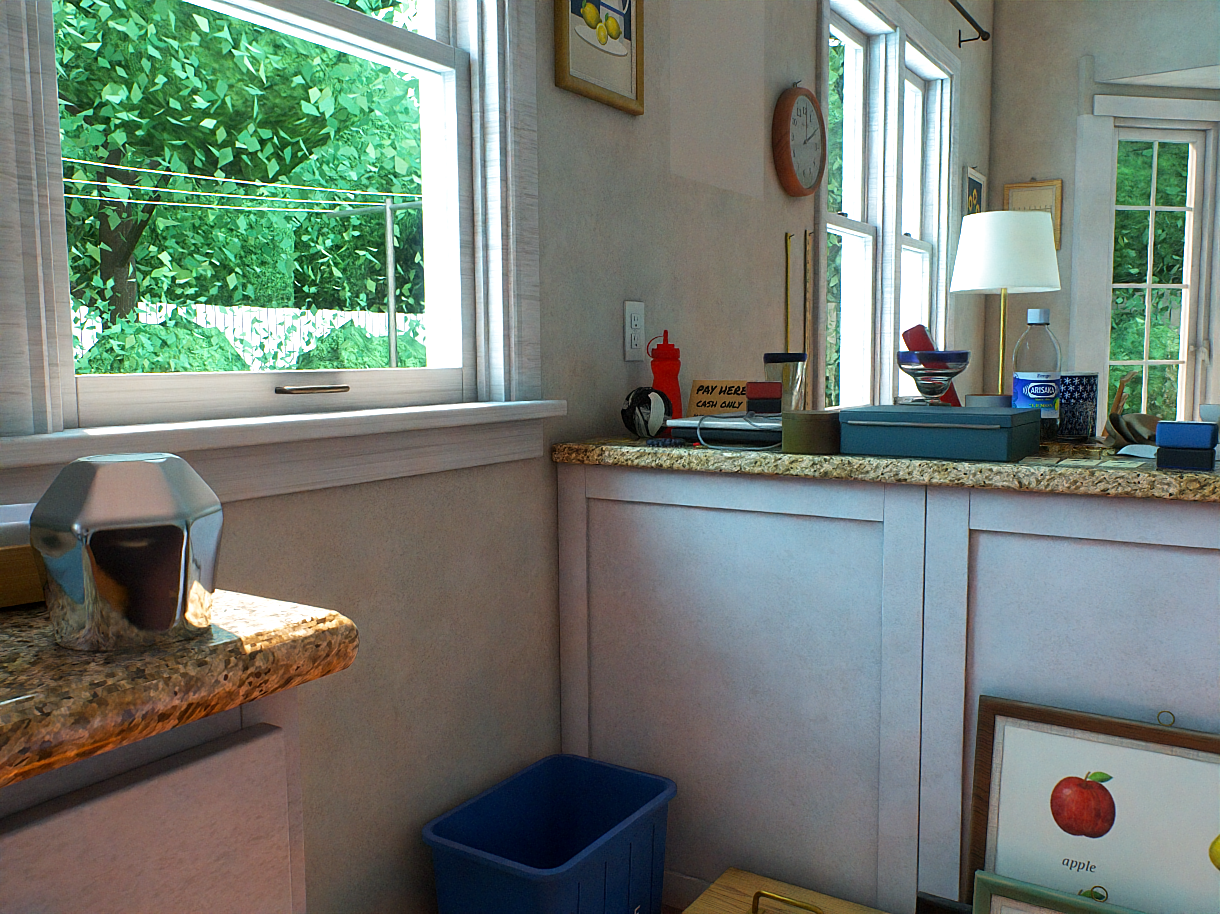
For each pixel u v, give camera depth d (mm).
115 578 478
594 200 1881
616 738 1809
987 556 1433
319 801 1391
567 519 1815
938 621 1470
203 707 481
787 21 2566
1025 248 3573
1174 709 1321
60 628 491
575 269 1840
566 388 1834
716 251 2299
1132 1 4065
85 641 484
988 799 1411
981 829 1410
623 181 1961
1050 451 1558
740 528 1639
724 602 1667
